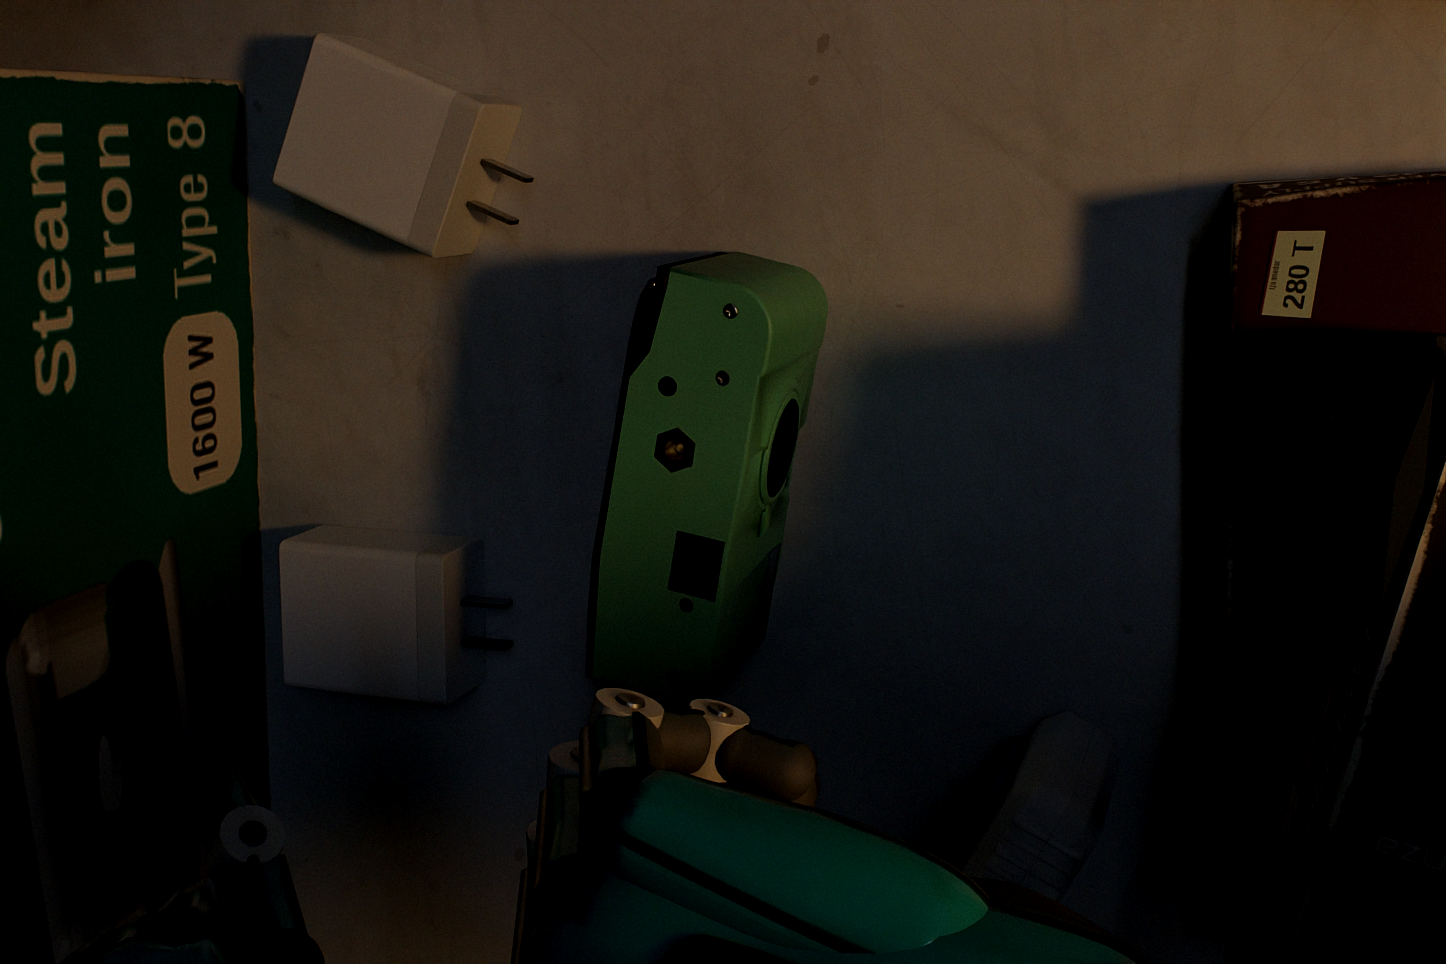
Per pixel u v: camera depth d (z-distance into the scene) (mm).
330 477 535
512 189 498
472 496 520
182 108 489
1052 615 471
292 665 518
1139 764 471
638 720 210
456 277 509
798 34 464
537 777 531
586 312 498
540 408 508
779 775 217
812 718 499
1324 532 404
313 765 556
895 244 466
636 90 481
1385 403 395
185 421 502
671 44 476
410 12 498
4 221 424
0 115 420
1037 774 423
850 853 178
